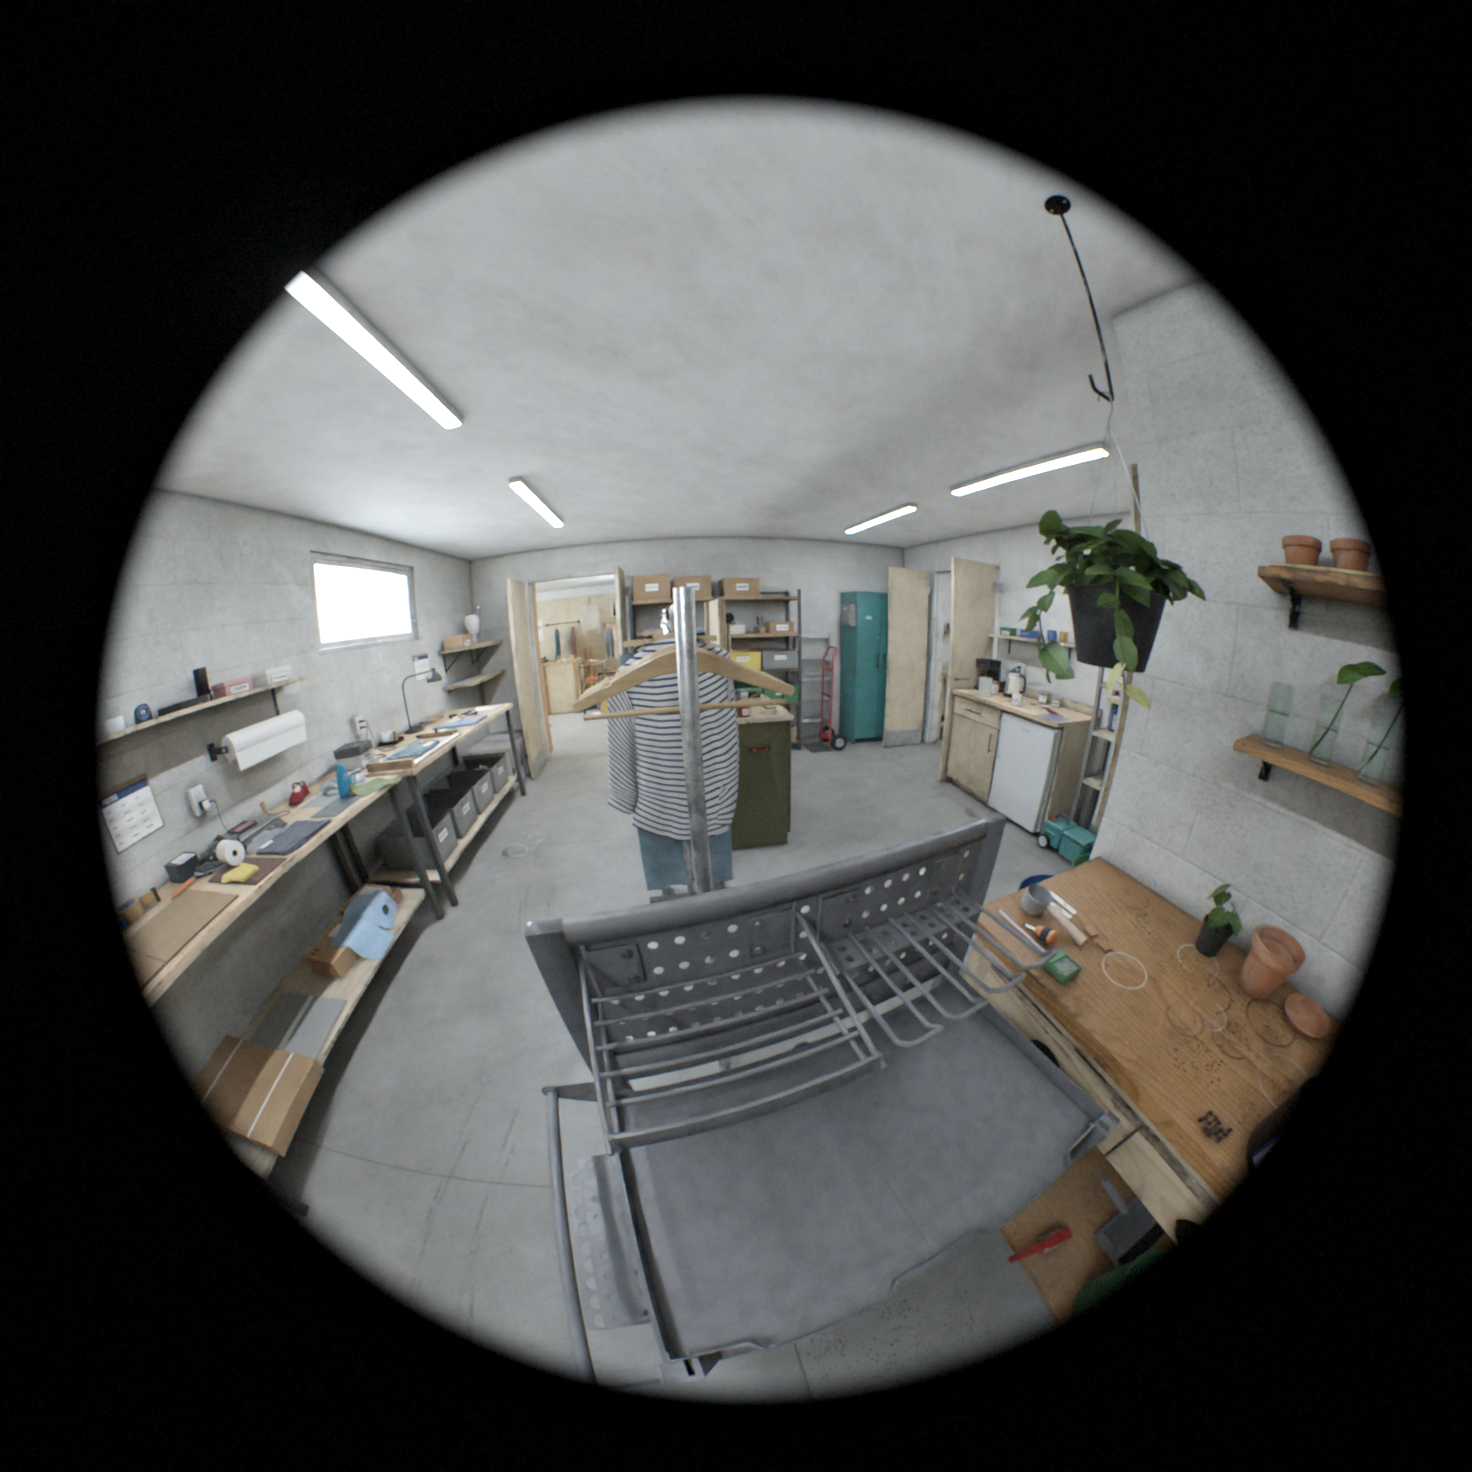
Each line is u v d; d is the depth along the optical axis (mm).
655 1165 374
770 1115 457
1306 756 330
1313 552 248
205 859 670
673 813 1642
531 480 1901
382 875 1910
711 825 1703
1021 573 3000
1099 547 445
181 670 672
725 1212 316
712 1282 225
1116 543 413
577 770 4271
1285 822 396
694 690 641
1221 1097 233
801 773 4065
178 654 649
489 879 2326
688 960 440
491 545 3241
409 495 1594
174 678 639
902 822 3026
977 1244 527
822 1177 358
